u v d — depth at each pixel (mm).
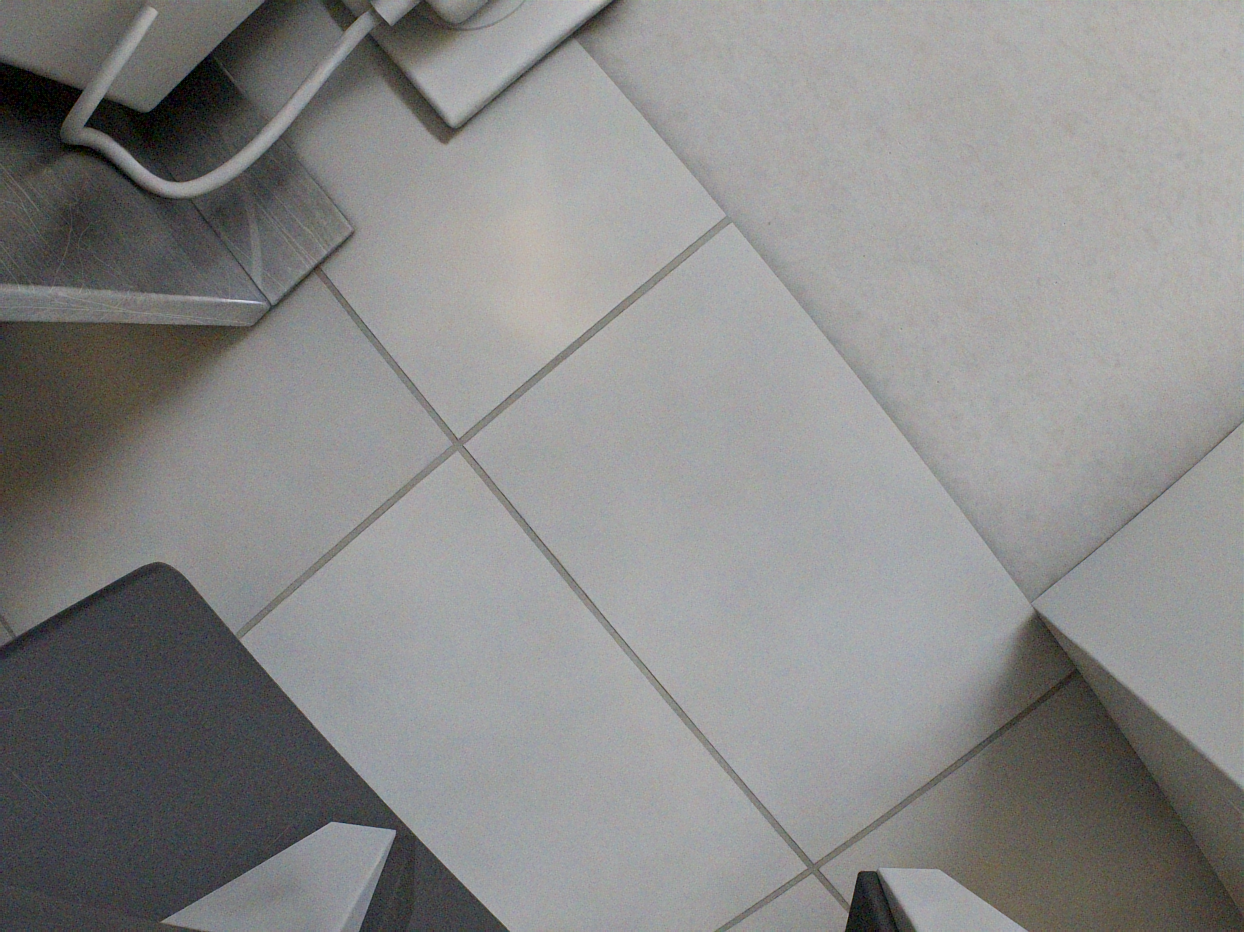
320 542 373
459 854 384
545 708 374
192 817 236
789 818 371
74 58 270
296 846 91
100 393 374
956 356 354
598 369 358
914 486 353
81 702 229
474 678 374
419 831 384
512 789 378
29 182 251
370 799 310
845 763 367
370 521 371
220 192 356
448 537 369
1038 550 360
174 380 371
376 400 365
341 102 354
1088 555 358
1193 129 337
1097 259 346
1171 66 334
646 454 360
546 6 335
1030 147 343
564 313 356
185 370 370
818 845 371
